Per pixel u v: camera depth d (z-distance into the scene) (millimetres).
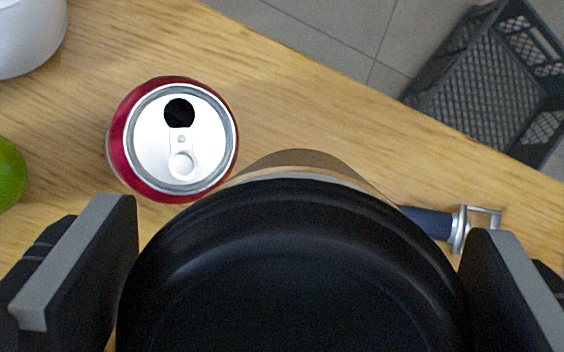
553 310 80
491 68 1623
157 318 84
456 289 89
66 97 348
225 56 382
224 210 88
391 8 1508
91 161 354
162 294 83
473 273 100
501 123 1634
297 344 85
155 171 251
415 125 434
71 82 349
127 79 360
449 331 82
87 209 97
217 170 263
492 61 1619
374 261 80
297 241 80
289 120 399
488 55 1619
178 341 86
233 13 1360
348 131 415
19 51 297
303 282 83
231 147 261
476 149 454
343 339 85
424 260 86
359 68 1478
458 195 449
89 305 86
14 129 338
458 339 82
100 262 89
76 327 81
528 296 82
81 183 352
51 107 345
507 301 84
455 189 448
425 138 437
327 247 80
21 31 289
